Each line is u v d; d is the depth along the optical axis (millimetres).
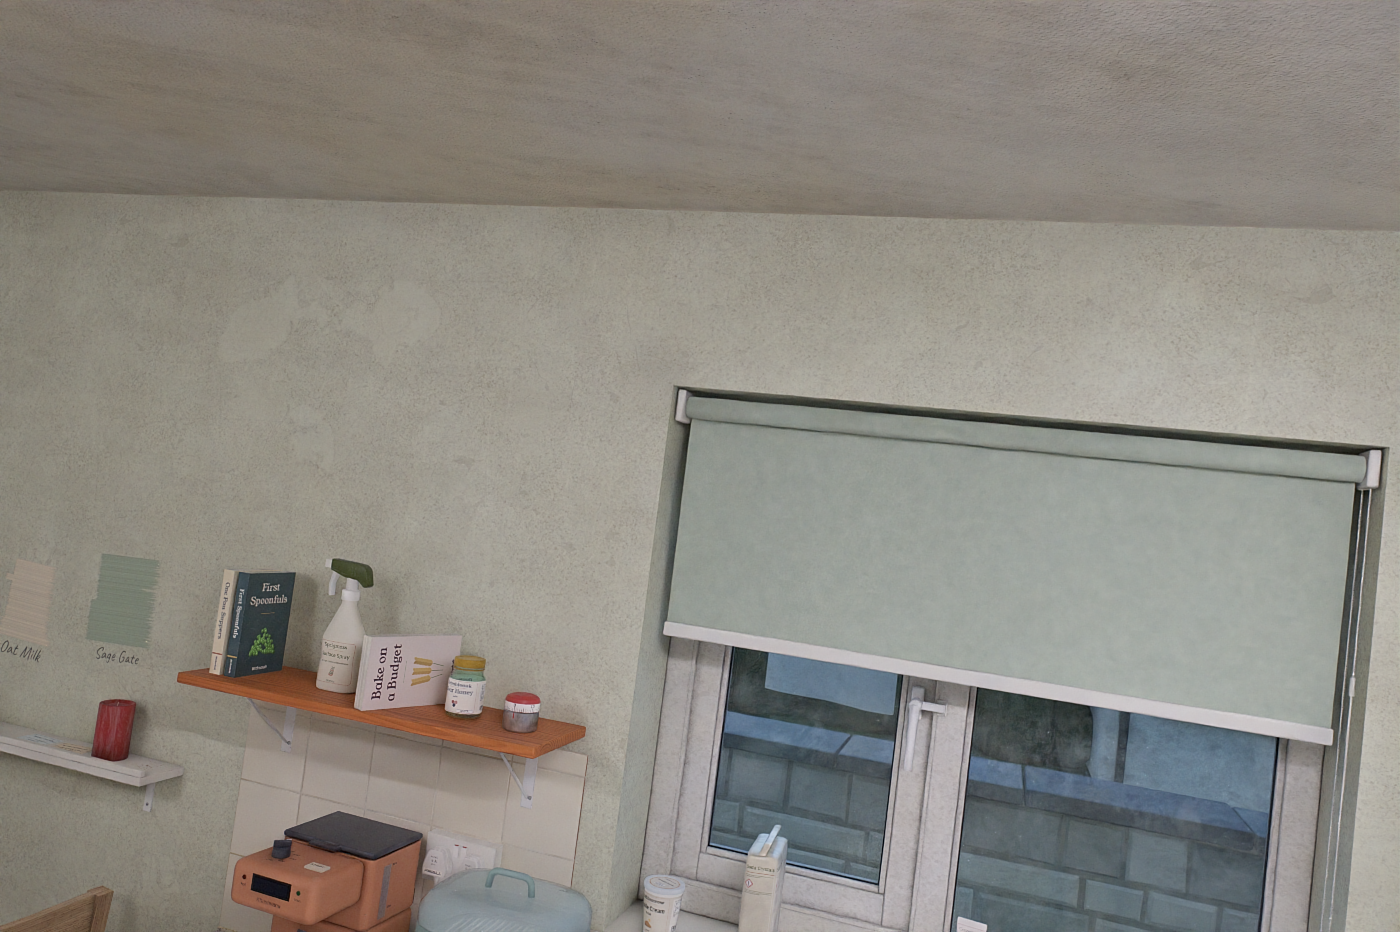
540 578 1902
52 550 2263
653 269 1888
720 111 1400
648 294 1886
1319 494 1581
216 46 1396
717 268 1850
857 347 1761
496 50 1296
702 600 1869
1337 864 1535
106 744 2071
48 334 2321
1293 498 1591
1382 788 1475
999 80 1204
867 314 1761
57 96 1687
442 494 1980
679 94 1361
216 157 1919
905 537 1766
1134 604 1649
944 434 1730
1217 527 1620
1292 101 1164
